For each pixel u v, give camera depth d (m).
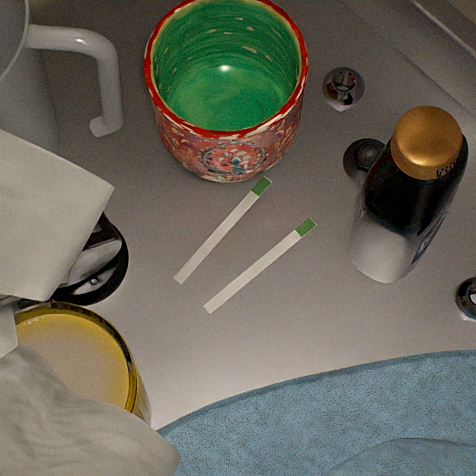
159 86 0.666
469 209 0.701
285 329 0.681
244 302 0.686
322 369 0.674
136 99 0.724
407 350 0.676
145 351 0.678
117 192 0.707
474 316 0.666
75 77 0.729
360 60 0.730
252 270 0.690
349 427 0.661
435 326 0.680
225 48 0.699
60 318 0.594
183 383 0.672
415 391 0.667
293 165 0.711
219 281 0.690
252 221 0.700
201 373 0.674
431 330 0.680
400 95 0.723
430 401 0.665
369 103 0.722
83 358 0.588
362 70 0.728
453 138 0.564
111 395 0.582
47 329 0.592
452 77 0.702
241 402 0.665
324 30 0.737
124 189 0.707
